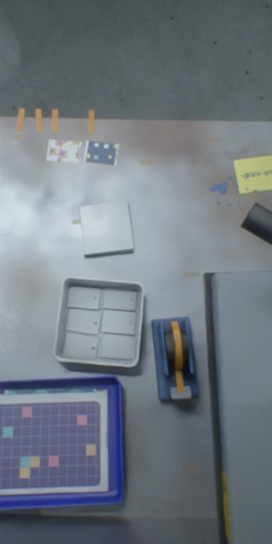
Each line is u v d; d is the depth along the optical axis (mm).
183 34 1918
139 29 1922
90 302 856
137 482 796
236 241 891
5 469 793
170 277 874
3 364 837
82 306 854
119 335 847
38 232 892
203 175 921
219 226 897
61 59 1889
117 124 944
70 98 1851
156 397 826
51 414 812
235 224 898
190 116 1837
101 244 872
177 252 885
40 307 860
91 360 831
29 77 1870
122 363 828
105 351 836
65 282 842
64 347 837
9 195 908
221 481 588
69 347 837
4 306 860
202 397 827
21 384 824
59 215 900
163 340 774
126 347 838
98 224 881
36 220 897
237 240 891
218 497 584
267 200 910
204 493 793
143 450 807
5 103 1844
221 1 1953
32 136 936
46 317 856
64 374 834
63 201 906
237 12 1942
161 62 1889
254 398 577
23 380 802
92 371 835
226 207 906
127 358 834
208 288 642
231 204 907
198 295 867
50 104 1844
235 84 1869
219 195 911
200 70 1882
